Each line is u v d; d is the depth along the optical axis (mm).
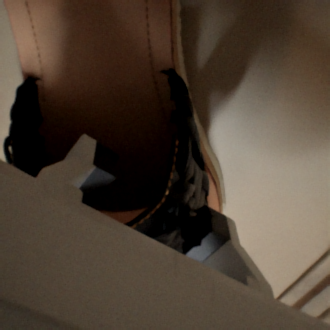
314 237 259
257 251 272
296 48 176
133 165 212
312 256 272
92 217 111
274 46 177
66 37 161
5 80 200
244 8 167
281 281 294
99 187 150
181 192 169
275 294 306
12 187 99
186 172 172
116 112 190
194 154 188
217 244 168
